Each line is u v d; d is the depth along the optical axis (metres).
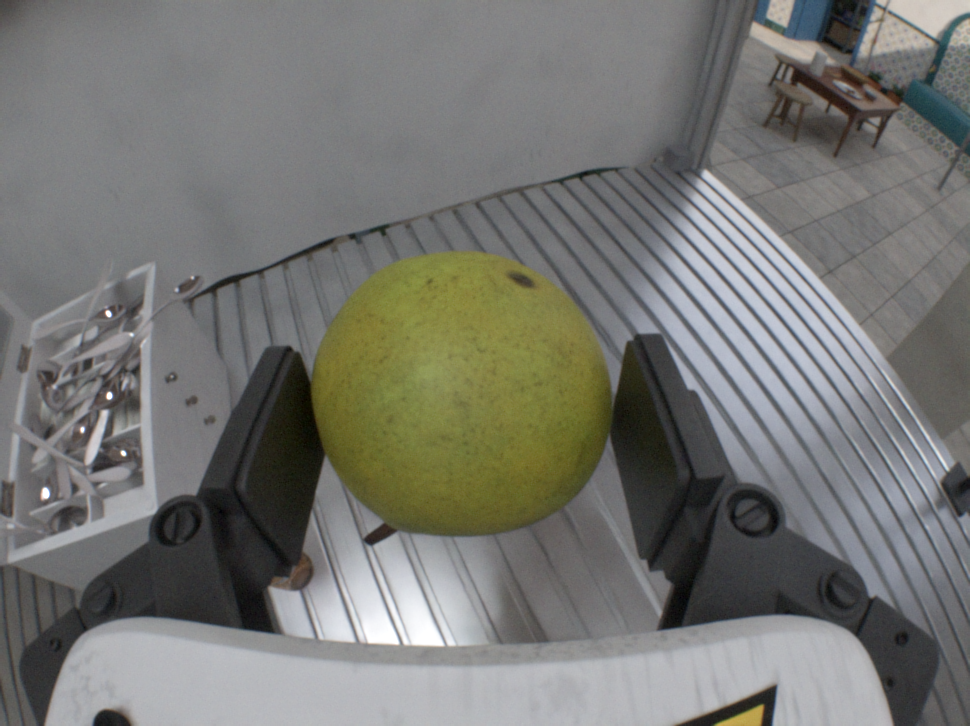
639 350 0.095
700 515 0.072
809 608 0.057
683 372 0.533
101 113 0.354
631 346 0.096
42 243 0.414
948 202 2.538
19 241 0.390
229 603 0.058
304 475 0.099
